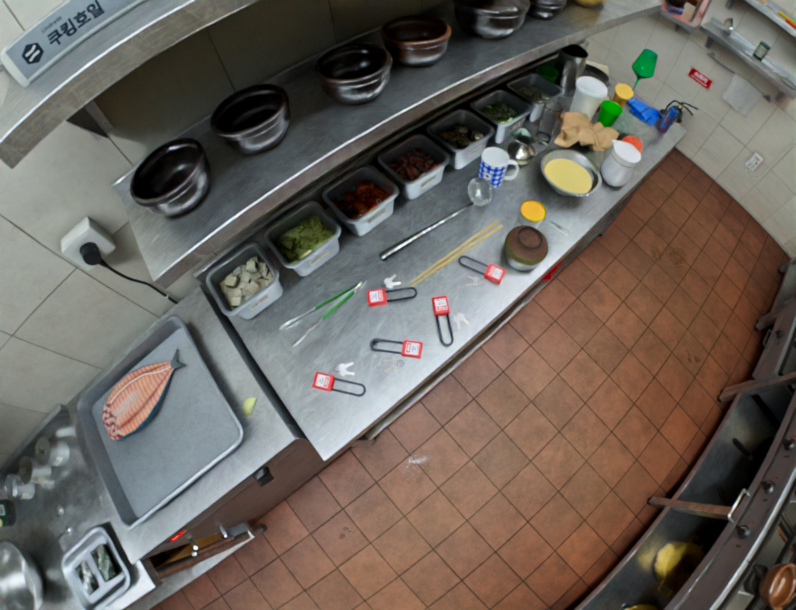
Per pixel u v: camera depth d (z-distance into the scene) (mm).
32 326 584
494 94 1080
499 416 1593
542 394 1617
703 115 1851
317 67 559
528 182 1039
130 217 544
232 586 1331
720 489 1121
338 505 1477
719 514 906
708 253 1855
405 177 993
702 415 1504
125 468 704
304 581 1346
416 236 951
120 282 715
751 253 1842
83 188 506
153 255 507
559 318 1754
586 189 974
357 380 840
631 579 1099
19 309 534
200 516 708
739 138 1718
